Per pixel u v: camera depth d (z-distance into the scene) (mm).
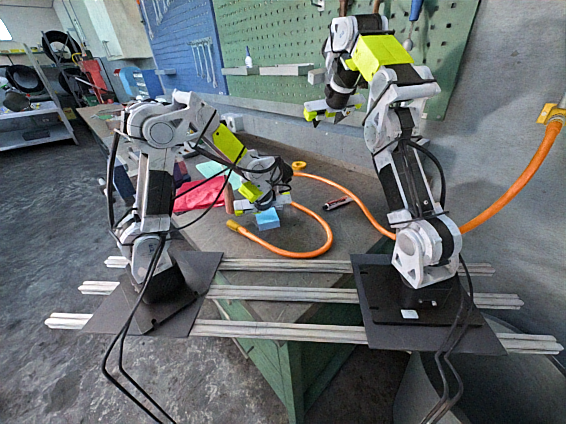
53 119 5898
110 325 417
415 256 355
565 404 614
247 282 513
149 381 1134
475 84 597
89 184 3137
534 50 506
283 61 1007
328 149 894
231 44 1219
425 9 594
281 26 941
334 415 990
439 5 572
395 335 375
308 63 915
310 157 1127
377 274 469
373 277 463
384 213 704
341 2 703
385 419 969
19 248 2060
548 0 467
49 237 2175
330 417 984
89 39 3980
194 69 1628
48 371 1199
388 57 365
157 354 1238
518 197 626
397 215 379
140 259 395
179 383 1121
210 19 1264
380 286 445
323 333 390
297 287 472
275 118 1094
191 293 455
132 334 402
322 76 555
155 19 1758
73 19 4314
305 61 924
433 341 365
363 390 1060
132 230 381
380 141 388
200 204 781
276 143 1281
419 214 346
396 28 657
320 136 897
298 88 1006
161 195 386
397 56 369
